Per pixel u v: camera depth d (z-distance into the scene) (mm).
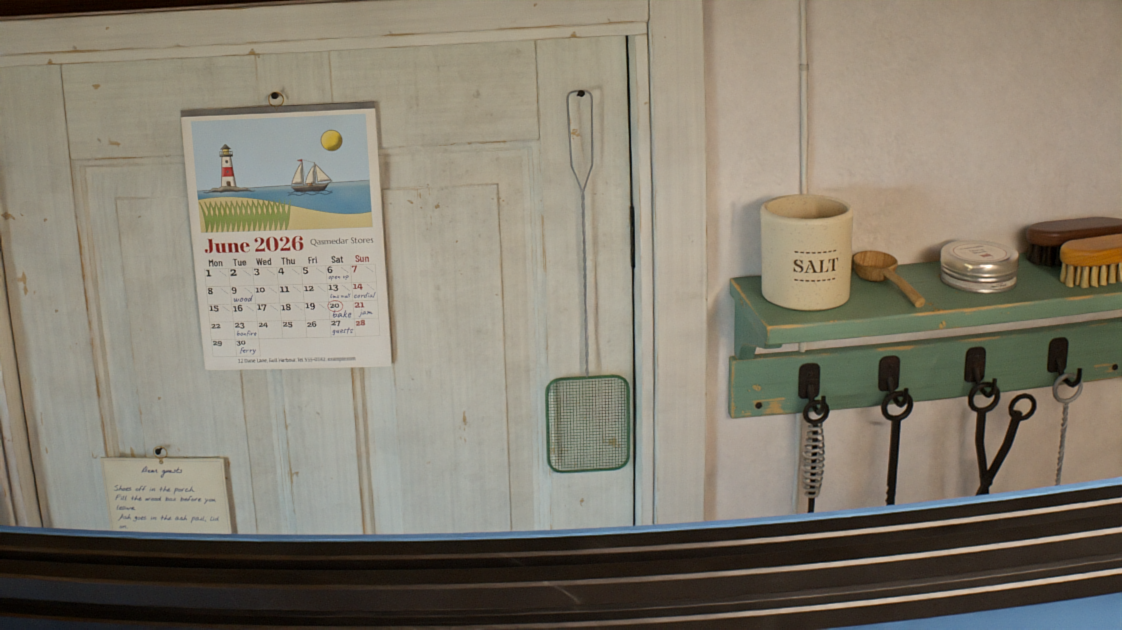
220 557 507
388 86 1110
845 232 956
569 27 1057
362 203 1117
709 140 1060
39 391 1171
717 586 463
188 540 521
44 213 1148
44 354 1165
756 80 1051
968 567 454
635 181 1089
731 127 1057
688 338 1069
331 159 1115
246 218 1127
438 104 1109
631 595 467
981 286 955
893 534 480
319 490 1161
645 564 476
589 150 1103
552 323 1124
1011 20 1028
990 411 1071
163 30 1071
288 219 1124
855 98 1046
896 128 1047
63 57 1092
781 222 966
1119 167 1035
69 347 1162
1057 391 1064
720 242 1071
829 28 1041
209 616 492
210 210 1129
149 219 1143
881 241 1059
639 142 1064
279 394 1158
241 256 1132
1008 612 496
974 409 1025
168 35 1071
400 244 1128
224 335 1142
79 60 1092
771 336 939
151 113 1129
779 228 969
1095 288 930
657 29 1040
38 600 501
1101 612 492
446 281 1129
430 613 485
